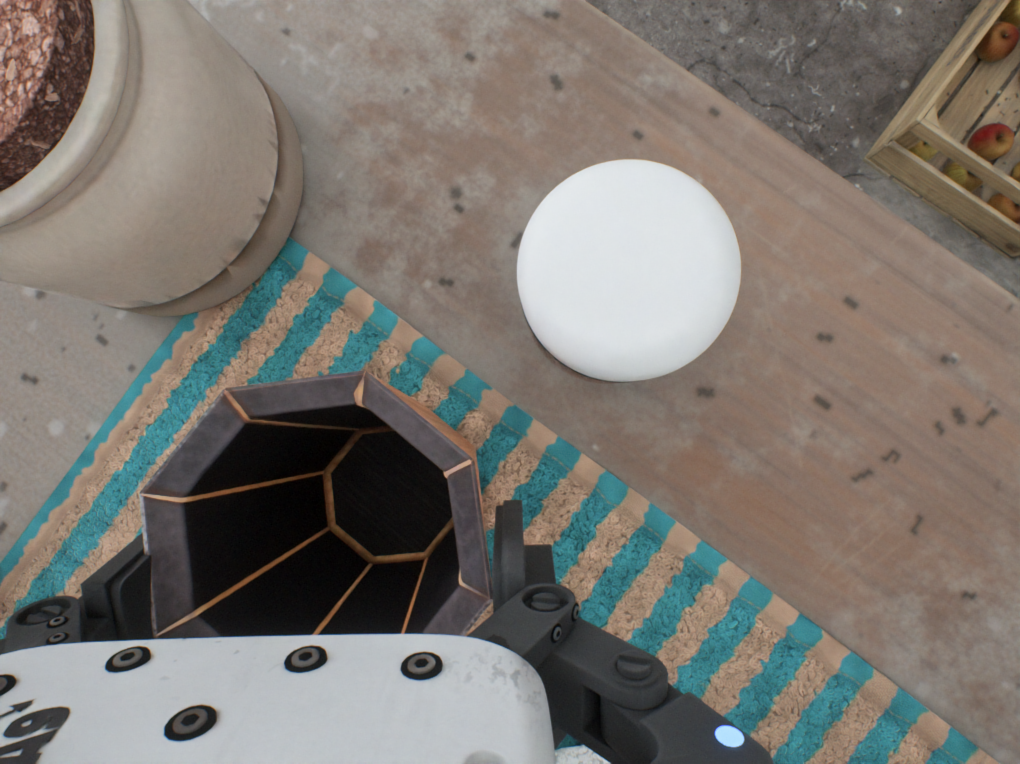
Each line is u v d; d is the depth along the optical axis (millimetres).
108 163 166
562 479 239
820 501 237
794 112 1084
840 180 241
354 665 101
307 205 252
